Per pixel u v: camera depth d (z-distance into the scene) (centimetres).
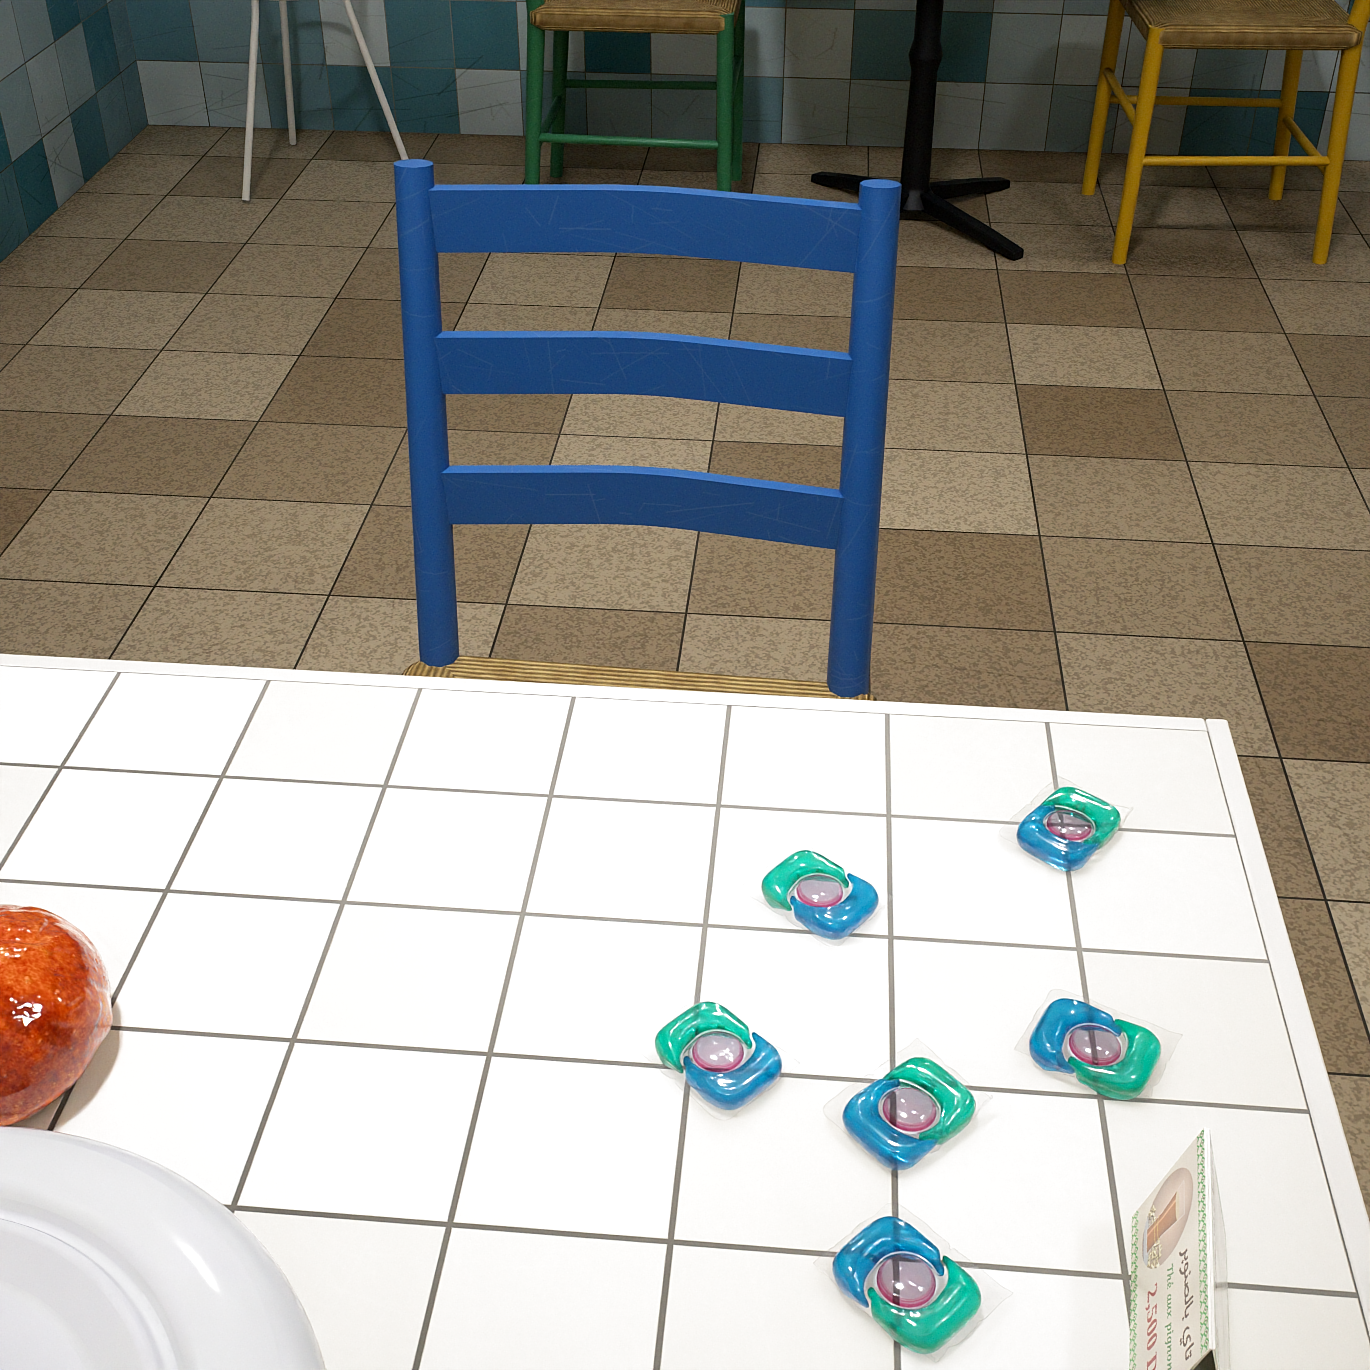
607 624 227.6
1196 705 212.8
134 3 380.2
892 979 73.9
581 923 76.7
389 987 73.5
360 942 75.8
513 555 241.8
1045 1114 67.9
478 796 84.0
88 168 366.0
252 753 86.8
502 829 82.0
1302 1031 71.5
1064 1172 65.6
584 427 273.6
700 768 85.8
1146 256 331.6
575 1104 68.3
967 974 74.2
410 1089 69.0
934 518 250.2
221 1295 44.8
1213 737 87.9
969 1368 58.9
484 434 271.6
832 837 81.5
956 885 78.8
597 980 73.9
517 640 224.5
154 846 81.0
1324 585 235.3
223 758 86.4
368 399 281.7
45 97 344.2
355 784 84.8
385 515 250.9
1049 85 372.7
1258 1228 63.6
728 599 232.5
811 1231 63.5
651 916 77.1
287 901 77.9
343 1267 62.2
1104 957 75.0
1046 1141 66.8
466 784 84.8
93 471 261.8
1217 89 369.9
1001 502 254.0
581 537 245.8
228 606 231.1
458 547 243.6
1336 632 226.0
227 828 82.1
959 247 335.4
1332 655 221.6
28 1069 65.5
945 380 287.4
